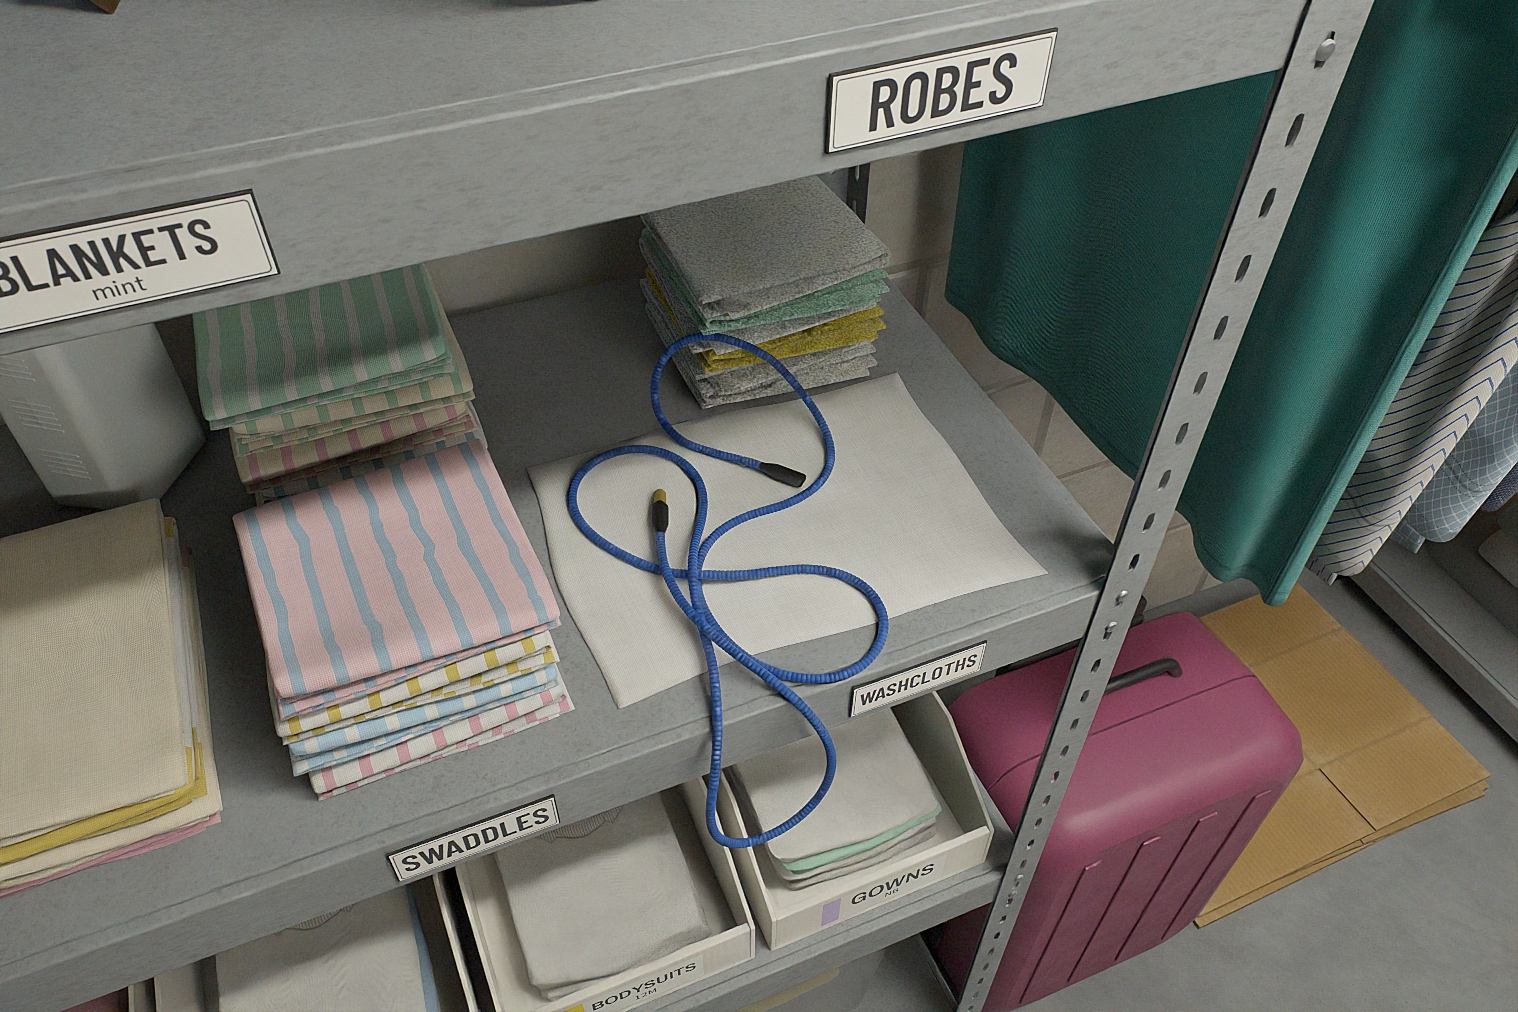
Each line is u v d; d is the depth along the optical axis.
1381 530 0.808
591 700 0.722
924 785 1.055
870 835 1.029
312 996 0.960
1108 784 1.141
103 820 0.622
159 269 0.382
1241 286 0.614
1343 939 1.559
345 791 0.675
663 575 0.773
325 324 0.776
